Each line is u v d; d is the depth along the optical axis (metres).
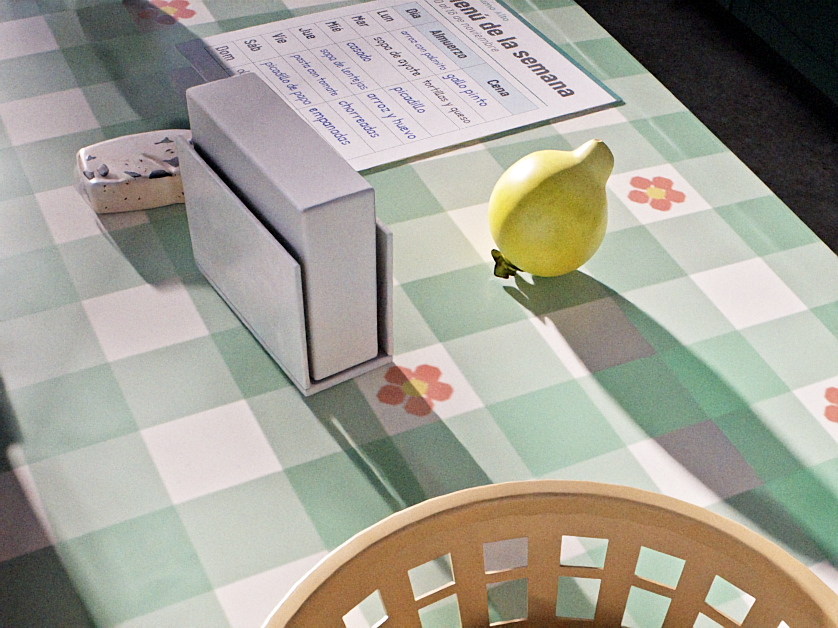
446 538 0.524
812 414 0.714
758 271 0.790
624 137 0.862
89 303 0.671
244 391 0.649
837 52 2.146
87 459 0.603
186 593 0.565
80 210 0.719
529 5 0.963
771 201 0.844
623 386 0.701
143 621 0.551
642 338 0.729
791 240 0.819
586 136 0.855
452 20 0.925
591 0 2.507
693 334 0.740
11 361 0.635
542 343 0.712
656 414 0.691
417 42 0.896
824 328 0.766
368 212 0.586
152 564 0.571
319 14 0.900
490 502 0.521
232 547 0.585
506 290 0.736
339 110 0.823
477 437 0.657
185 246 0.713
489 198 0.790
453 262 0.744
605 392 0.695
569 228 0.696
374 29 0.898
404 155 0.802
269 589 0.574
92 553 0.569
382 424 0.651
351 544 0.494
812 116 2.358
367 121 0.820
